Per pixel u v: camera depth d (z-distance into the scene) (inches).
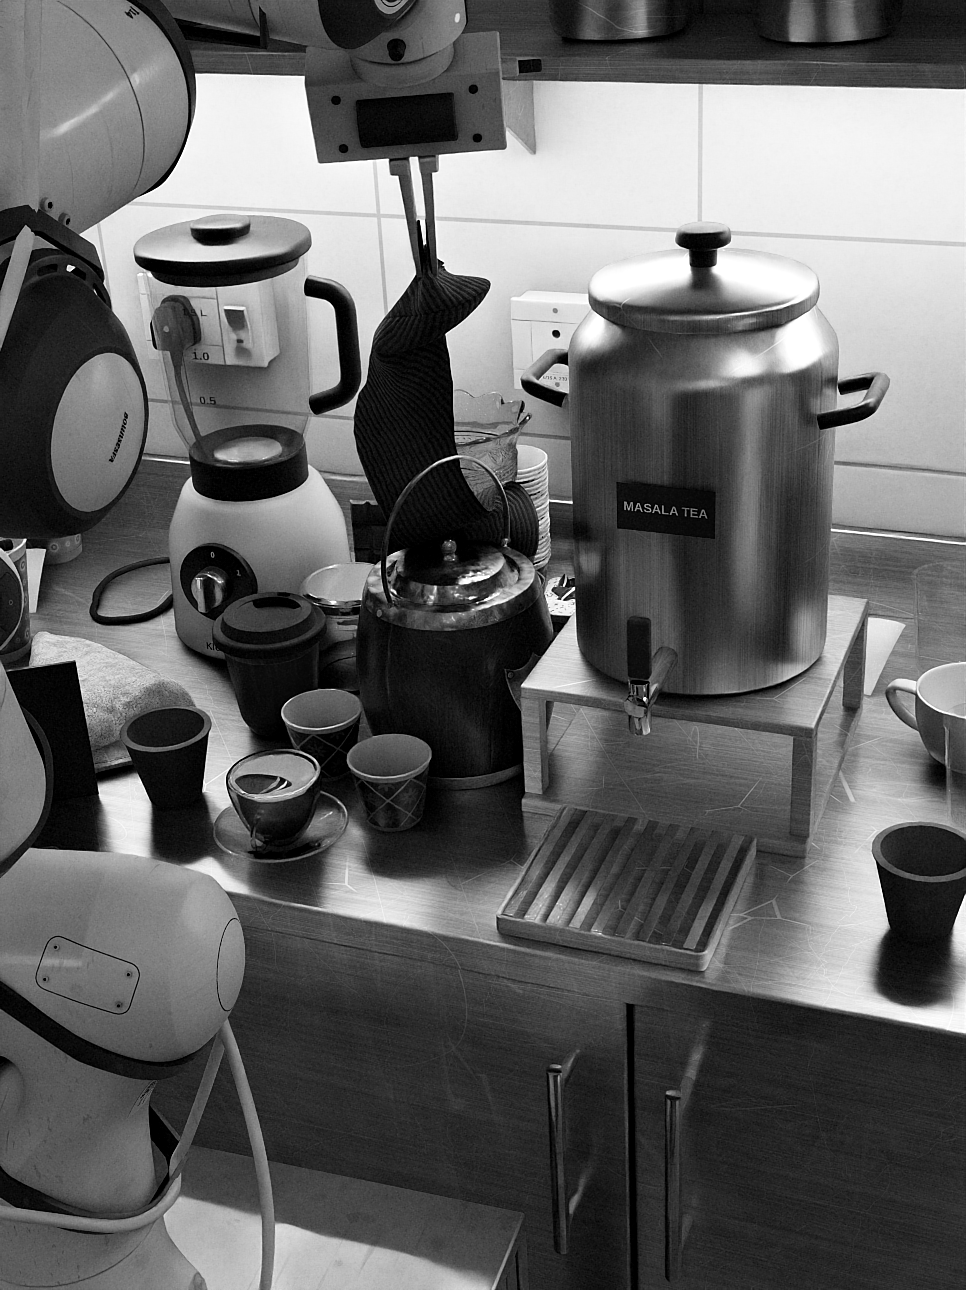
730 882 50.57
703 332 47.03
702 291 47.72
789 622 51.12
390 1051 53.14
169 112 32.88
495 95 45.94
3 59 30.00
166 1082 57.46
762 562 49.72
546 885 50.06
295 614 57.91
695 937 47.66
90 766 56.16
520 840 53.22
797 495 49.38
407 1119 54.21
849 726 57.04
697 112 59.06
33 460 28.67
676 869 50.41
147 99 32.16
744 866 50.44
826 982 46.76
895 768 55.62
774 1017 46.60
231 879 52.23
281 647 56.74
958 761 54.26
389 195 64.38
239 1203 49.43
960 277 58.43
